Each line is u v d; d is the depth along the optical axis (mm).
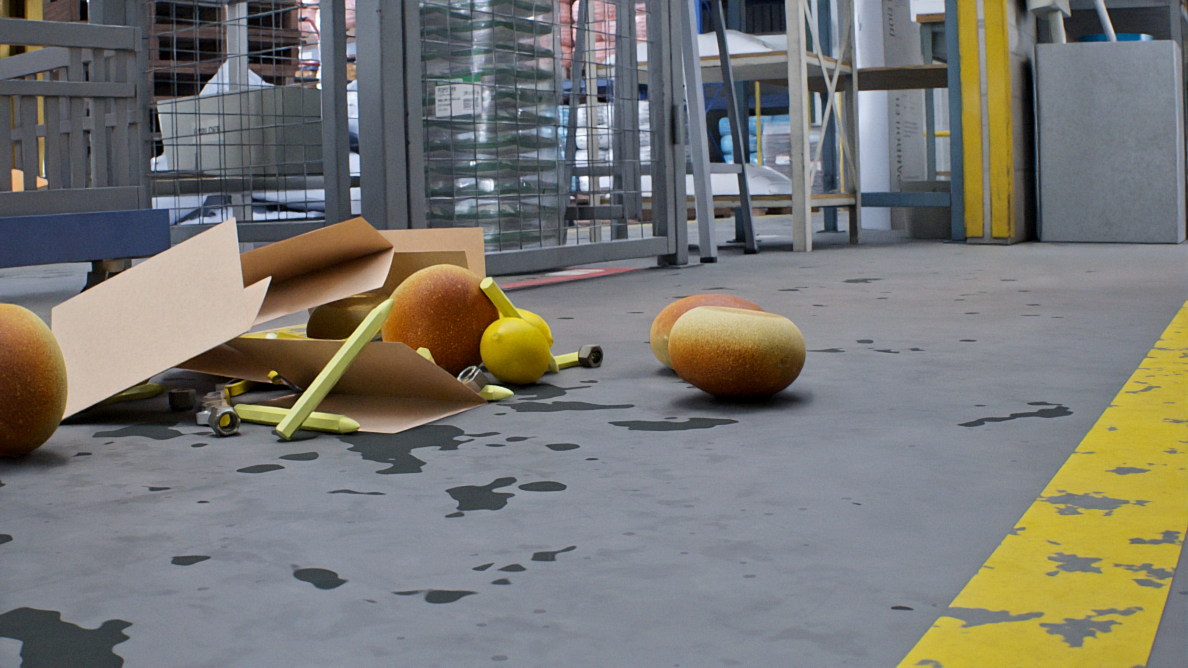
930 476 656
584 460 733
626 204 2371
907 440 753
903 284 1954
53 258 1288
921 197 3354
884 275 2163
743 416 857
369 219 1772
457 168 2453
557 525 590
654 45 2452
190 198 4398
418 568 525
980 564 495
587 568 519
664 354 1058
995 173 3163
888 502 606
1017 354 1111
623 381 1036
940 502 600
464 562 532
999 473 653
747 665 402
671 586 491
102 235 1345
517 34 2472
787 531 563
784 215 7167
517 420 871
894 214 4446
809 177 3035
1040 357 1086
